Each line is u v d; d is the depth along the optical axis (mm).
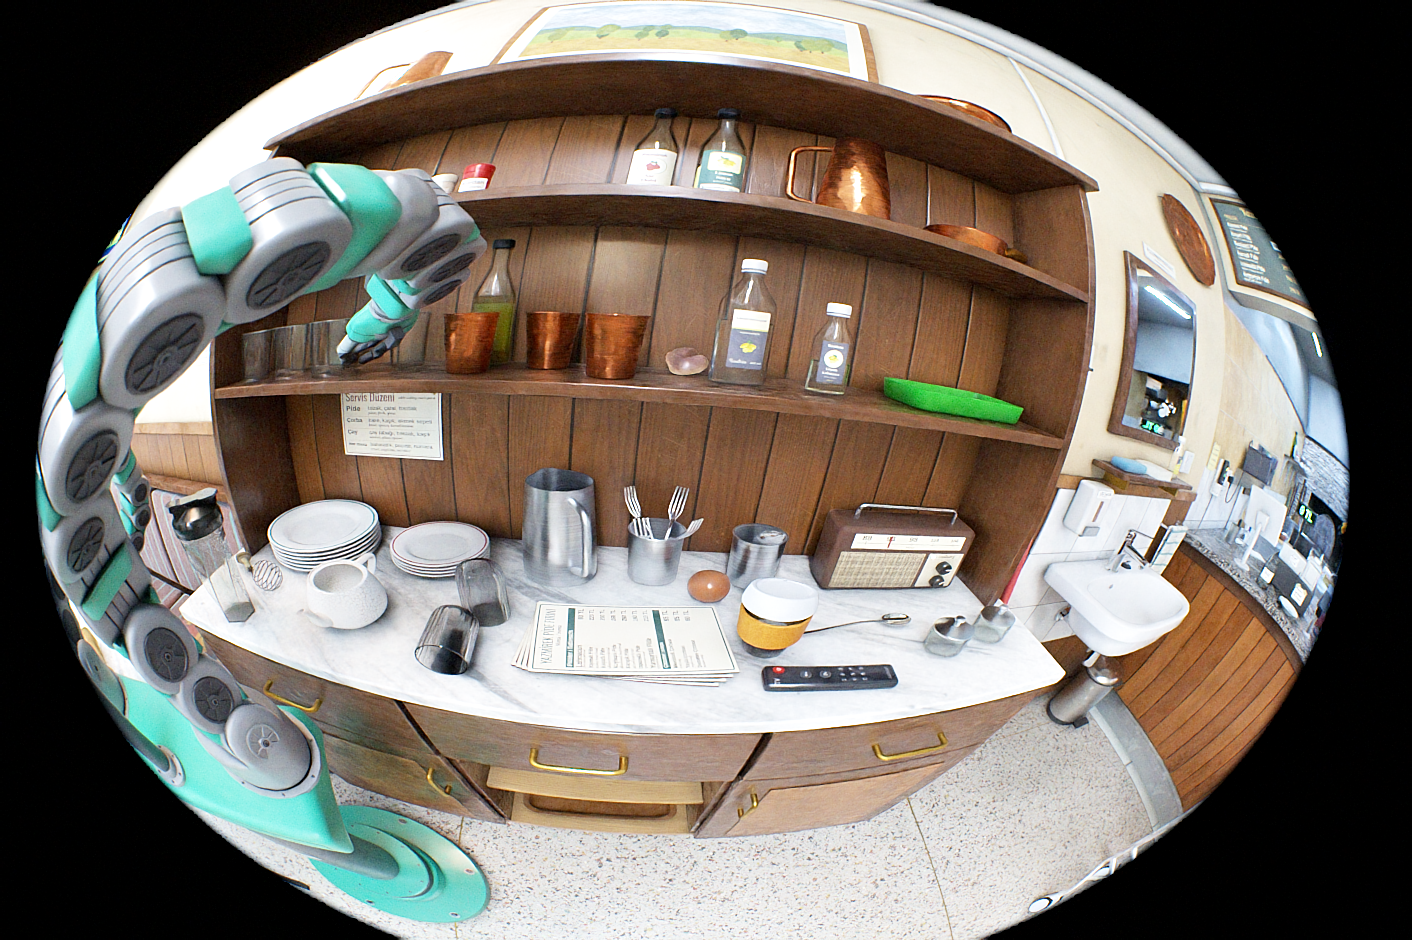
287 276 131
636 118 510
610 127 518
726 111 424
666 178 492
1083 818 564
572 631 595
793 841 813
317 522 698
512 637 582
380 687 430
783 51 403
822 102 391
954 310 698
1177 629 942
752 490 832
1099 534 979
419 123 404
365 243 173
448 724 464
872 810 742
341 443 741
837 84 316
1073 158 498
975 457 829
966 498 854
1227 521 1088
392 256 212
